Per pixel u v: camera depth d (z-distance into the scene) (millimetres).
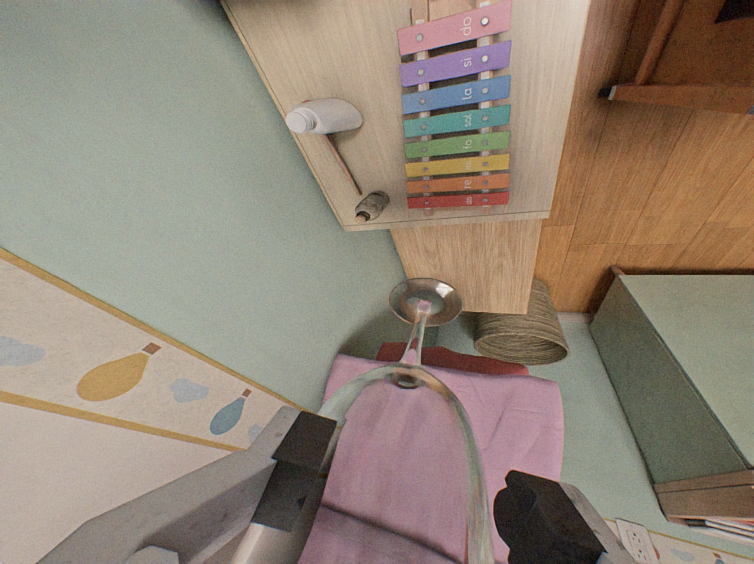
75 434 192
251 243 339
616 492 830
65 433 188
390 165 394
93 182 204
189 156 270
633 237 1021
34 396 175
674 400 725
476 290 885
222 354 299
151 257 238
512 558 53
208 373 284
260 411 347
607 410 1026
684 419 689
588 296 1329
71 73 194
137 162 230
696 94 398
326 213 499
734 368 667
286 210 400
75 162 195
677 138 752
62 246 188
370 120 350
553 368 1215
